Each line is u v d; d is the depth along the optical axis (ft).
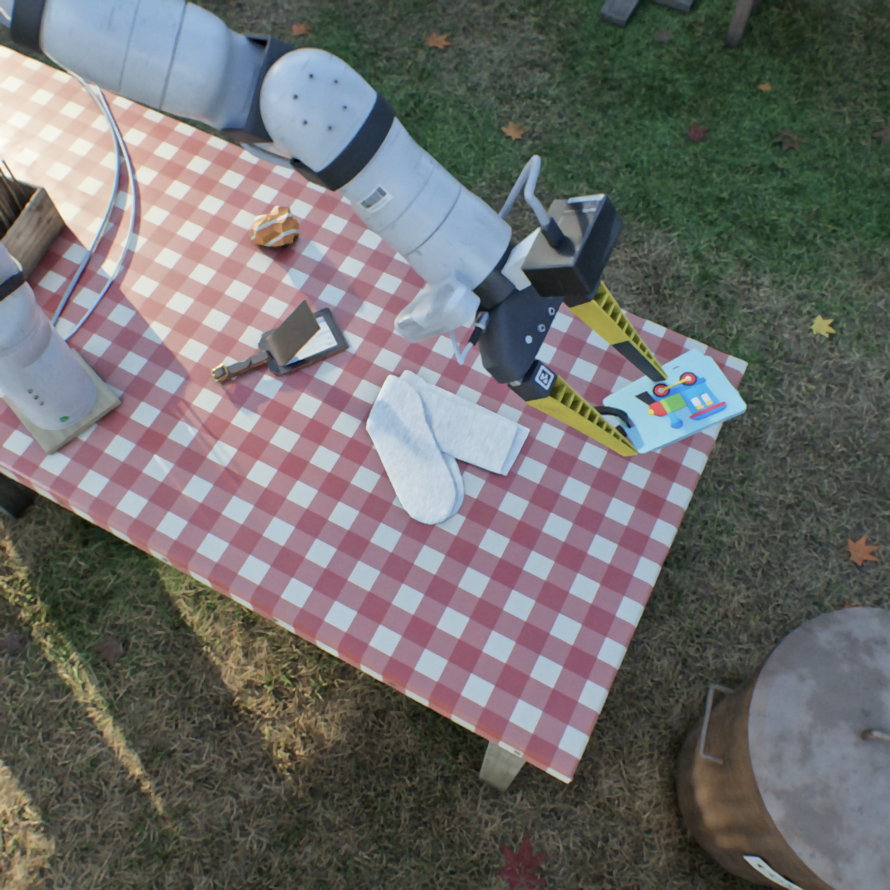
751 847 4.573
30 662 6.176
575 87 8.593
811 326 7.427
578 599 3.386
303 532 3.501
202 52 1.827
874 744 3.952
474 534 3.500
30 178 4.300
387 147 1.991
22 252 3.948
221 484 3.591
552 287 2.020
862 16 9.100
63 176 4.306
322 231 4.163
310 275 4.051
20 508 6.622
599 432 2.419
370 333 3.914
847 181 8.125
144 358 3.853
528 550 3.472
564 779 3.182
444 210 2.085
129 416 3.727
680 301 7.530
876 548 6.562
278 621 3.415
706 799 5.056
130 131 4.437
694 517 6.671
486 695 3.226
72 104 4.517
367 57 8.829
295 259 4.091
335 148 1.932
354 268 4.069
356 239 4.143
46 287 4.016
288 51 1.935
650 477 3.611
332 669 6.152
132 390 3.782
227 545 3.476
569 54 8.807
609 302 2.478
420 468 3.604
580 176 8.150
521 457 3.649
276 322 3.937
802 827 3.887
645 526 3.518
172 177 4.306
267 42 2.053
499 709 3.205
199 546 3.474
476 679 3.252
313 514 3.535
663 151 8.285
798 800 3.925
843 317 7.488
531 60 8.828
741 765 4.296
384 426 3.675
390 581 3.414
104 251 4.107
